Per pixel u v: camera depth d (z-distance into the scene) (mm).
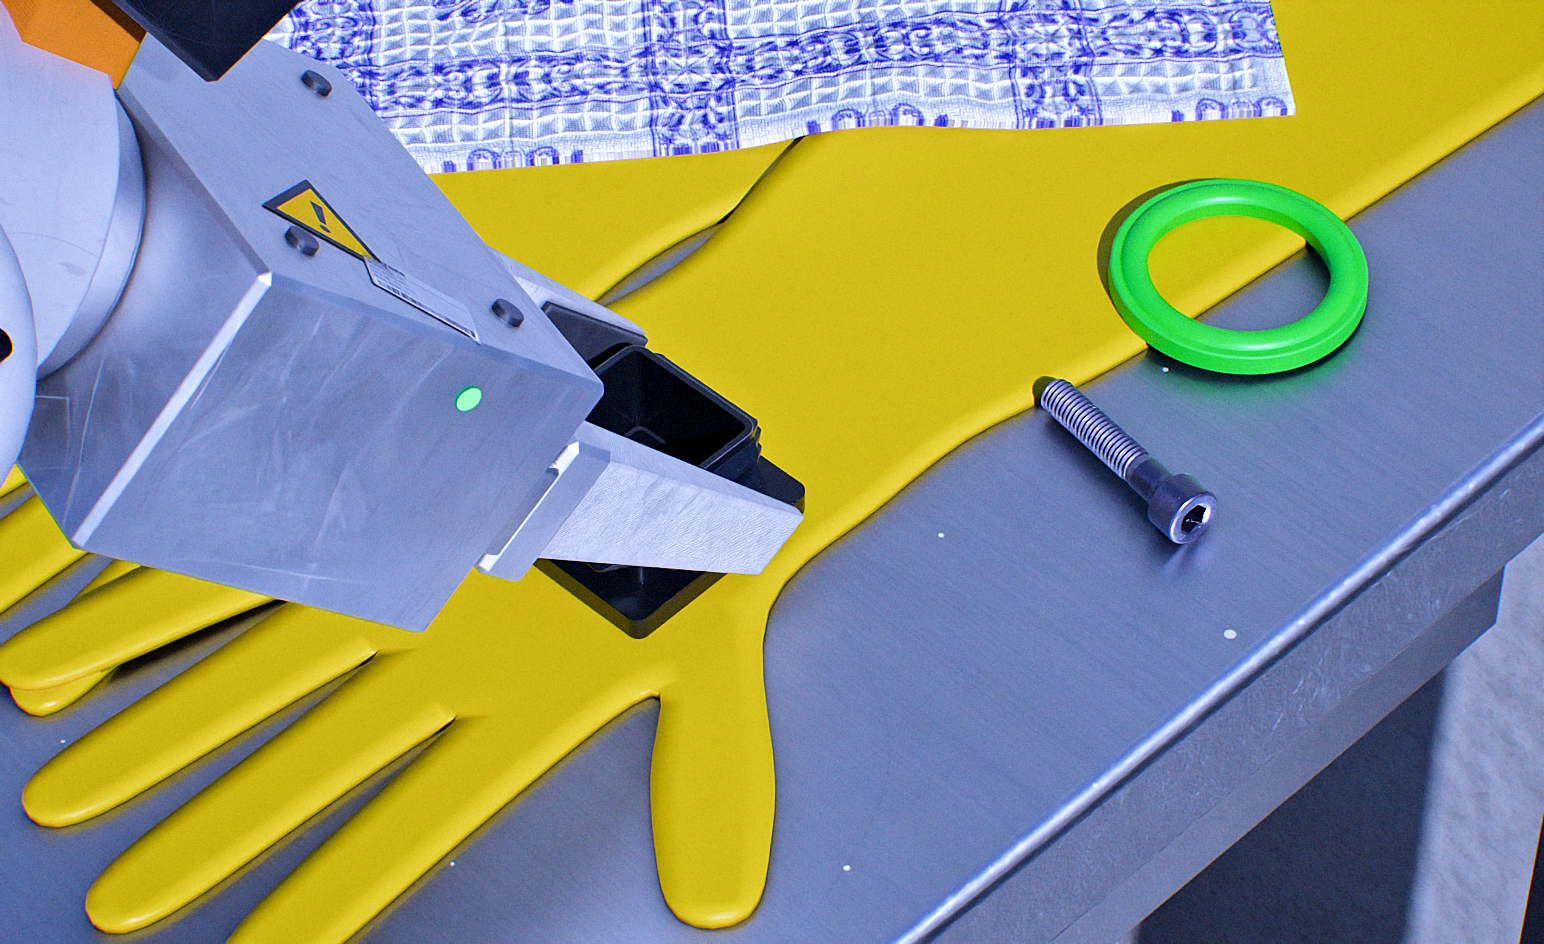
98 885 733
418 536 678
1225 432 813
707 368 826
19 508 803
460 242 697
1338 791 1379
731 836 737
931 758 753
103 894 731
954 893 730
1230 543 790
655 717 762
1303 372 825
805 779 750
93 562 795
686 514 741
